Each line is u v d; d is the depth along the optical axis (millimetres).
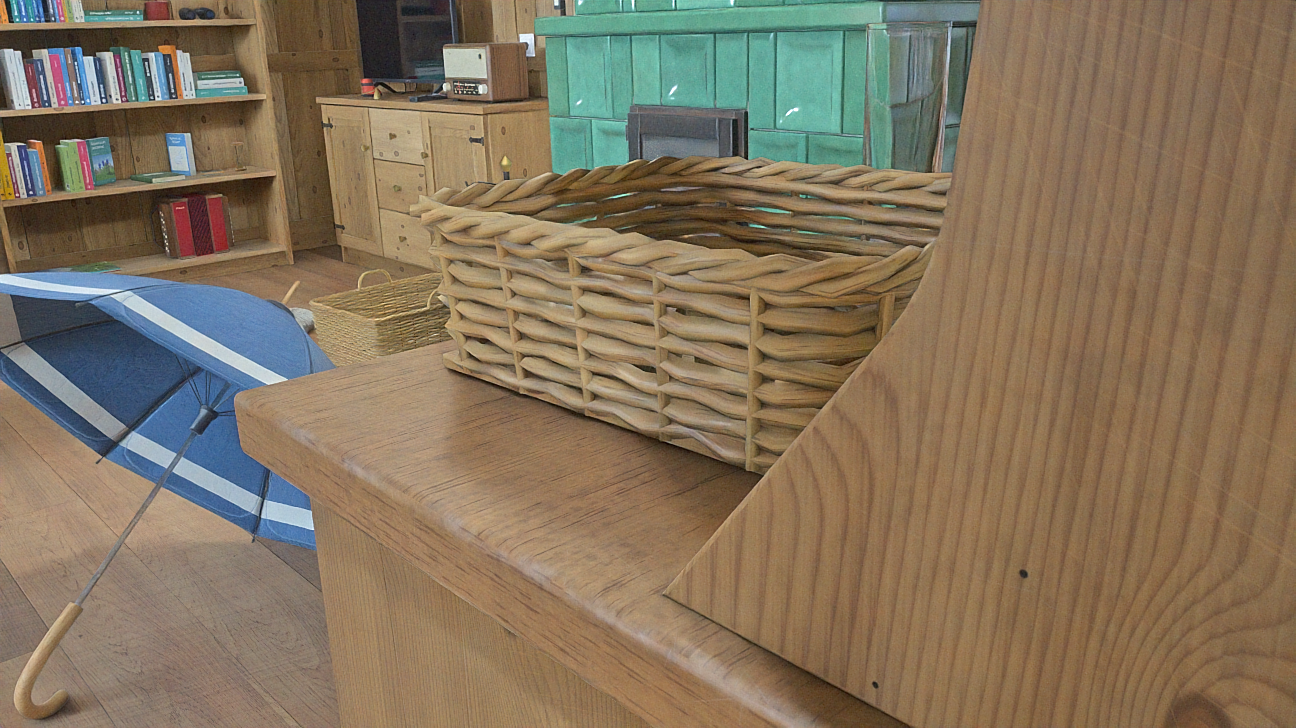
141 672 1798
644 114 2581
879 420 217
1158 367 171
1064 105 173
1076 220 176
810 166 524
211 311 1662
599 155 2801
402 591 411
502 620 324
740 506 255
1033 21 174
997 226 187
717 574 266
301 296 4369
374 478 374
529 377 436
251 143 4994
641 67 2600
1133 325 173
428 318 2925
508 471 371
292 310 3940
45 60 4180
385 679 444
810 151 2269
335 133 4733
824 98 2227
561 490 354
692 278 345
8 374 1975
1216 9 154
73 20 4228
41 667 1656
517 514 338
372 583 431
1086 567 189
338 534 447
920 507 214
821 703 240
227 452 2192
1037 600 198
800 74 2259
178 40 4751
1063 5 170
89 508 2438
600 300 383
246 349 1621
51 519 2387
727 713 251
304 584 2070
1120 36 164
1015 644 204
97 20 4282
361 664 460
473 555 329
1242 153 155
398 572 410
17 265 4496
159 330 1528
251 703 1705
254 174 4792
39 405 2040
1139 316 172
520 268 413
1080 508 187
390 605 423
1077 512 188
